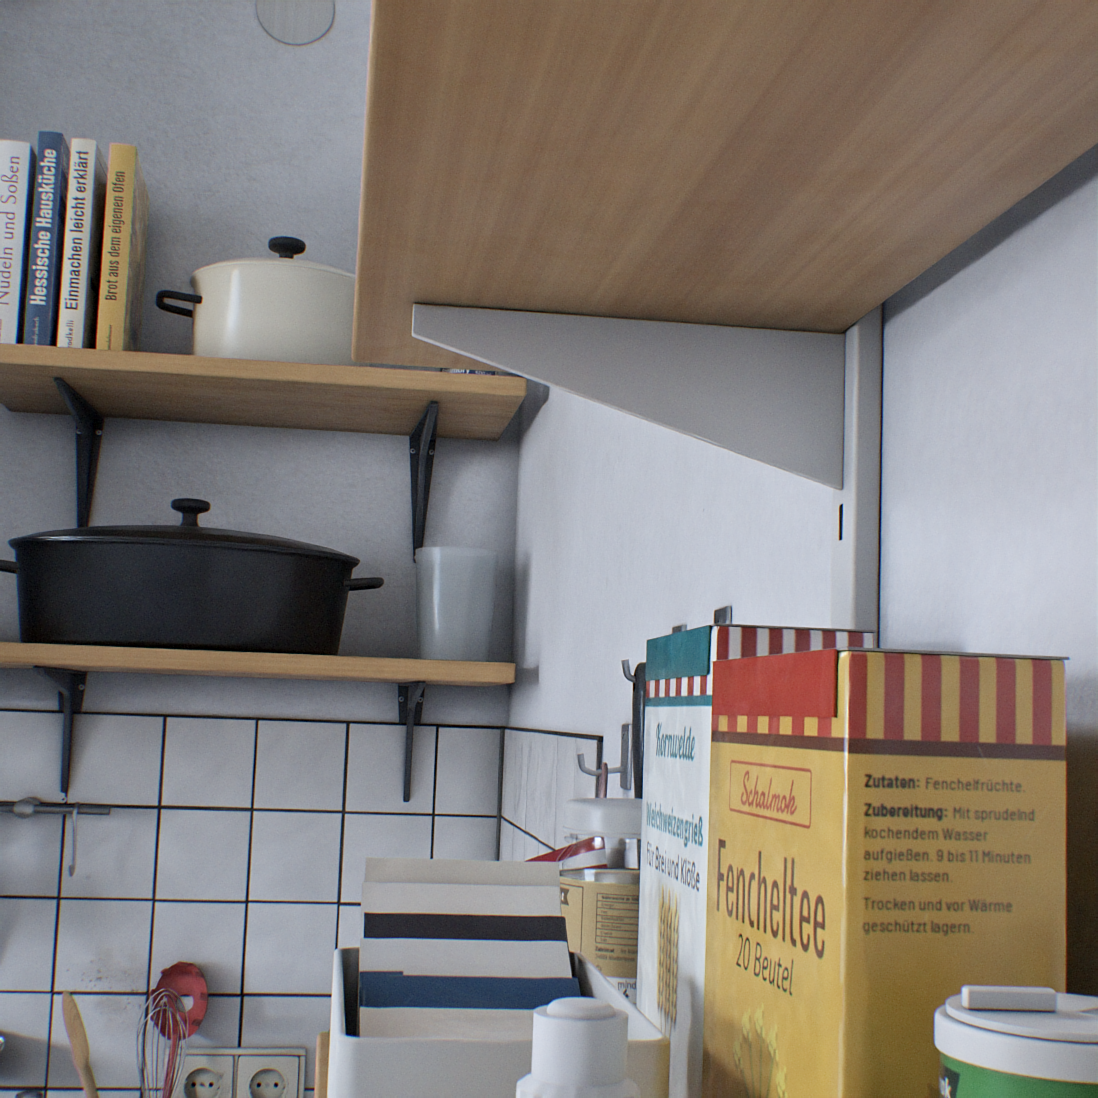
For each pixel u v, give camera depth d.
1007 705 0.364
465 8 0.342
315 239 1.834
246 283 1.601
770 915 0.402
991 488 0.495
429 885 0.533
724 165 0.432
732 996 0.431
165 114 1.823
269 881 1.749
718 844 0.453
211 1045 1.722
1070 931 0.428
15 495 1.757
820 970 0.364
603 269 0.537
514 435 1.844
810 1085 0.367
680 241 0.502
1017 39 0.347
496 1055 0.381
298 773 1.765
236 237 1.821
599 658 1.210
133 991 1.717
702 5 0.336
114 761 1.738
